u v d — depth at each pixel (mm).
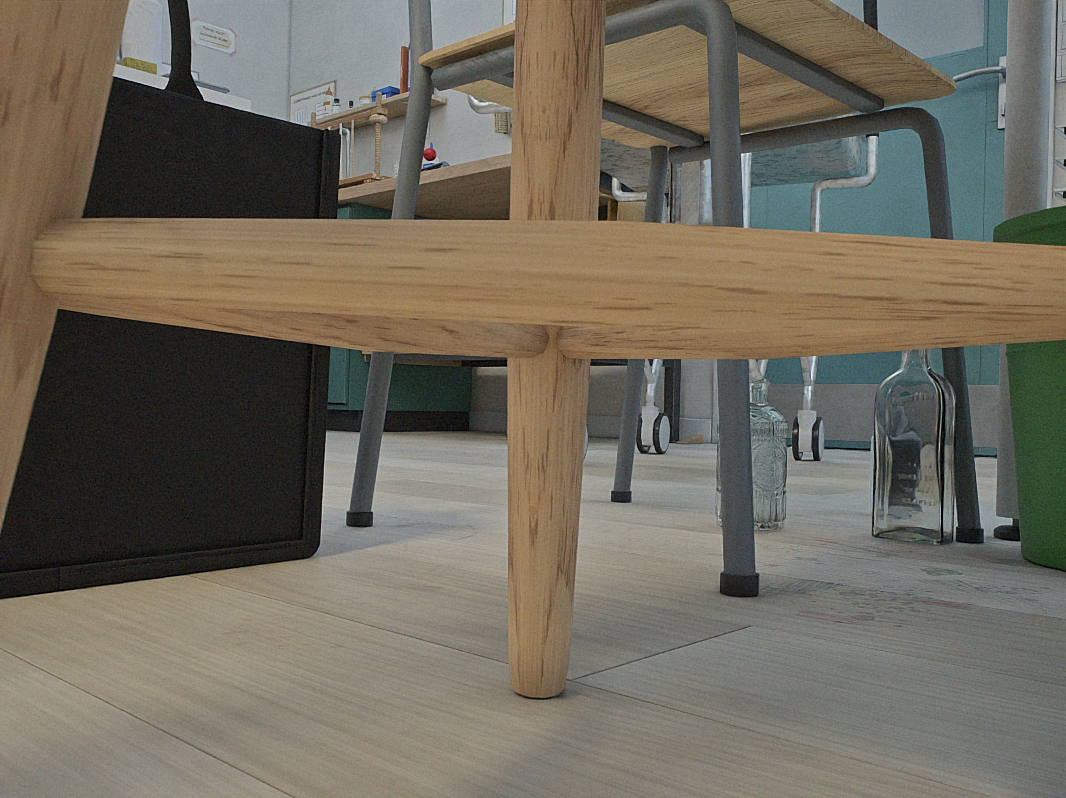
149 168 667
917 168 2809
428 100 941
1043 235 790
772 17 789
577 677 457
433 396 3786
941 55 2772
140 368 665
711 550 863
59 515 625
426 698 419
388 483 1461
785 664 488
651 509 1187
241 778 327
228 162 713
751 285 182
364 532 928
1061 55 2546
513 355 374
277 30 4909
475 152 4037
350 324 275
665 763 350
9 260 175
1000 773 348
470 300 182
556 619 414
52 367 620
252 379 731
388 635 529
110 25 189
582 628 555
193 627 536
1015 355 838
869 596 670
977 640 549
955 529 1056
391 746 361
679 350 327
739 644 527
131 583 655
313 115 3687
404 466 1828
